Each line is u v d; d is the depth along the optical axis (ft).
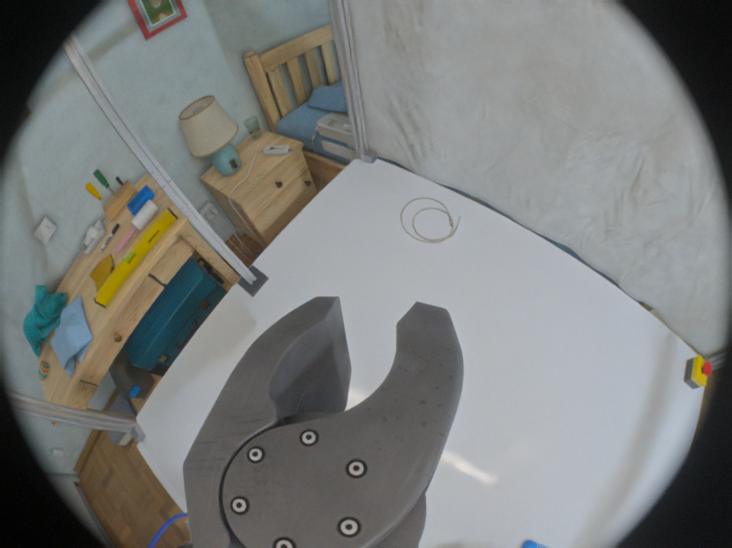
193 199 4.147
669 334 1.388
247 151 4.091
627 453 1.087
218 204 4.667
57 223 2.171
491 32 1.061
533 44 0.965
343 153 3.709
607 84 0.824
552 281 1.818
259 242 4.967
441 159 2.123
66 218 2.281
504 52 1.122
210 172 3.994
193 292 3.413
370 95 2.014
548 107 1.207
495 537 1.065
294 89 4.418
